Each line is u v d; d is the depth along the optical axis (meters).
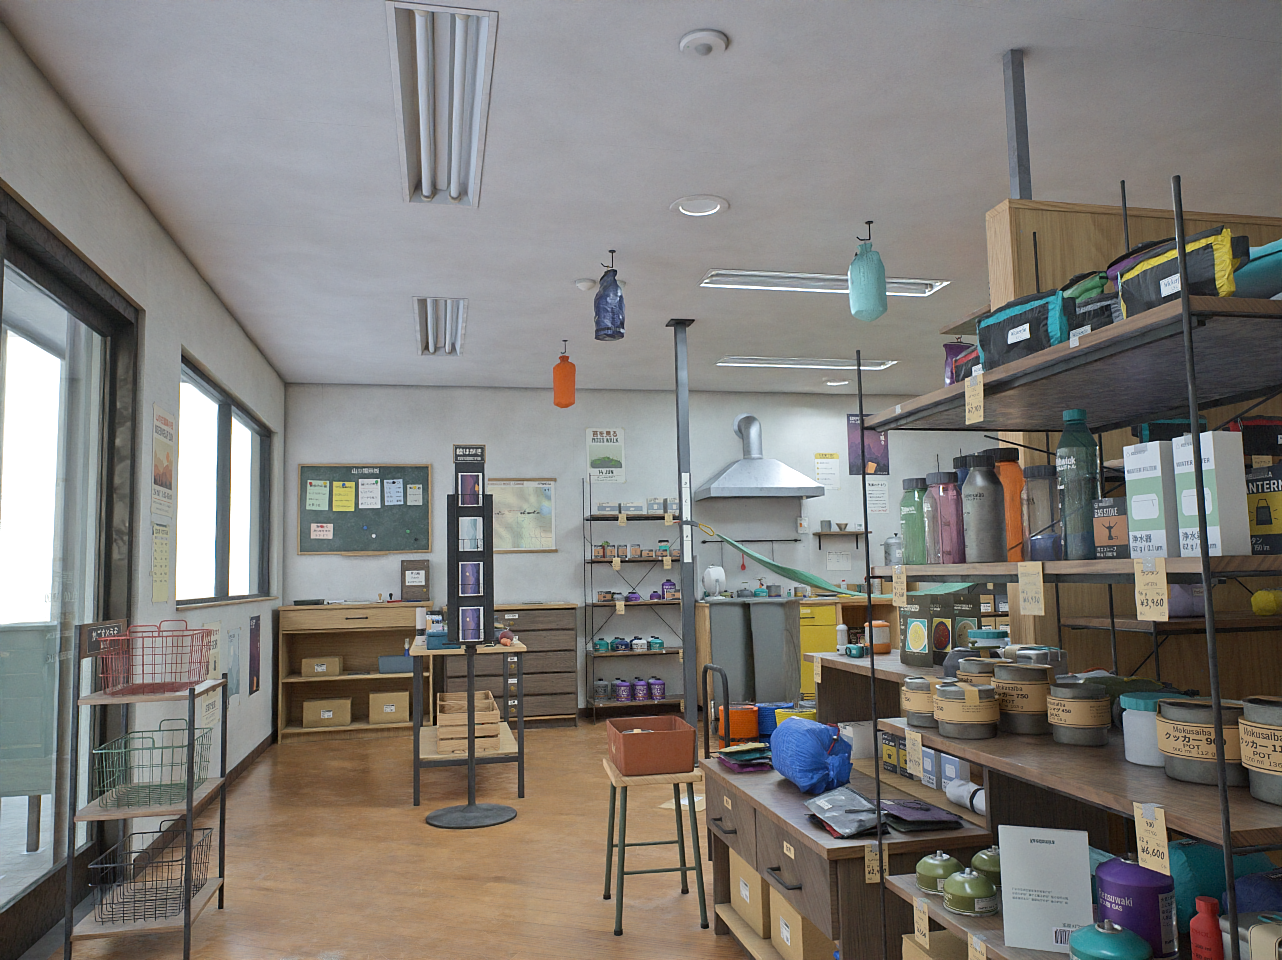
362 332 5.422
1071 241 2.557
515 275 4.464
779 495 6.970
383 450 6.838
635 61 2.627
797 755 2.304
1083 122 3.052
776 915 2.378
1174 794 1.182
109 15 2.360
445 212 3.677
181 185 3.373
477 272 4.407
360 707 6.617
